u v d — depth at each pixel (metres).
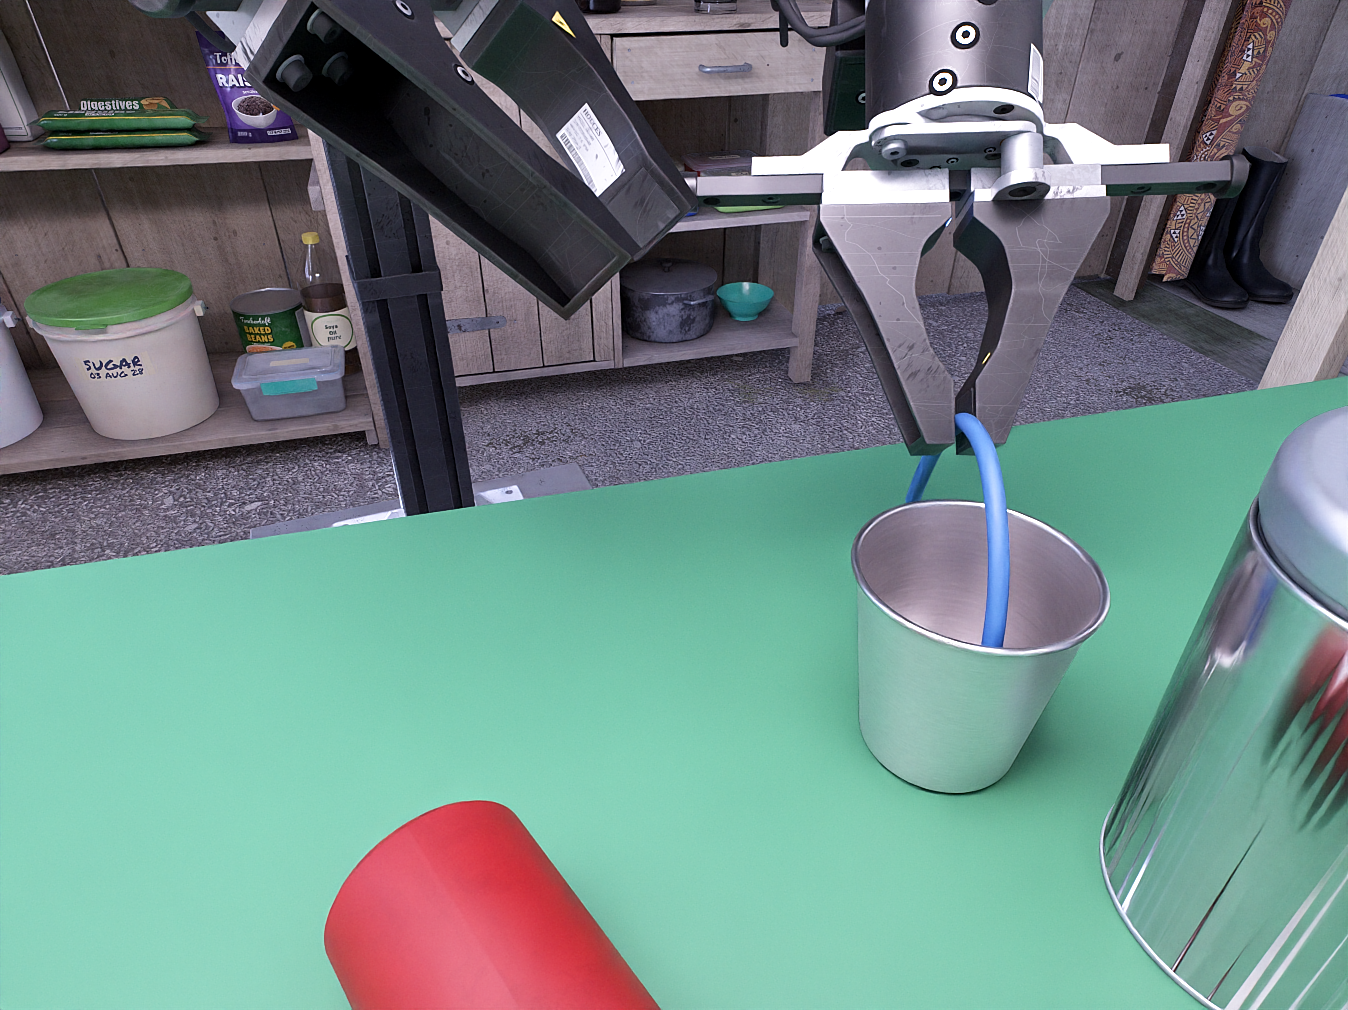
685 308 2.144
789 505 0.429
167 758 0.302
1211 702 0.213
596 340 2.067
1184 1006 0.237
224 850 0.273
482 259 1.890
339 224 1.725
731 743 0.307
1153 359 2.411
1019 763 0.301
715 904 0.258
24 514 1.792
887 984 0.240
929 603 0.315
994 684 0.249
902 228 0.281
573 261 0.224
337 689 0.328
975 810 0.285
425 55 0.189
